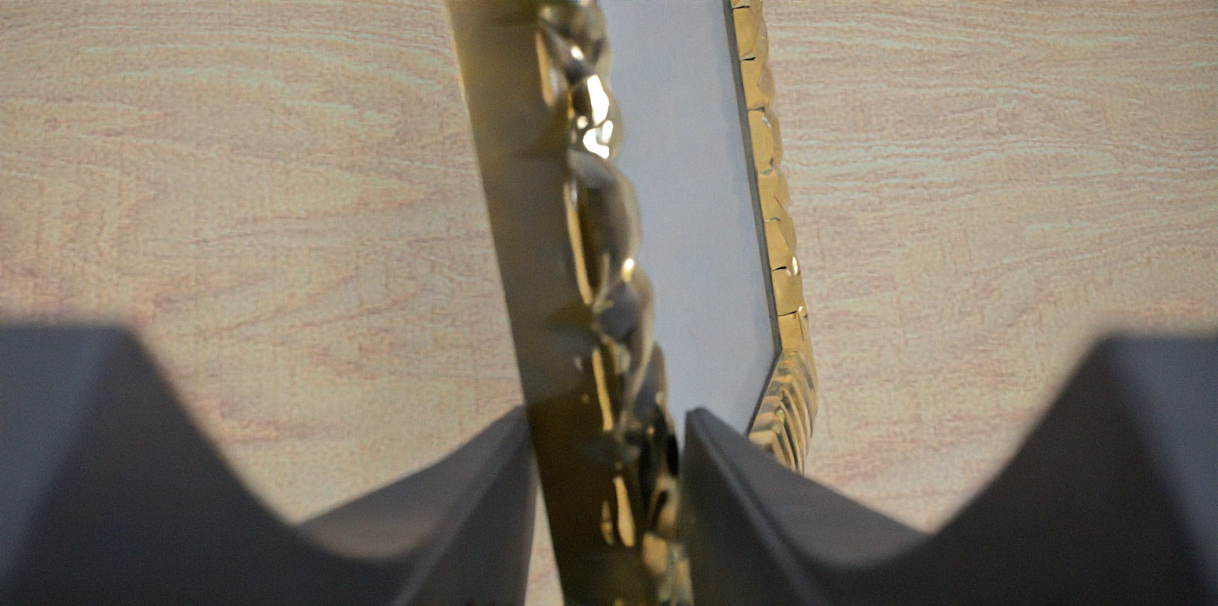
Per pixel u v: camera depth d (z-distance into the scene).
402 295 0.423
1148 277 0.468
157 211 0.420
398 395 0.411
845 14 0.488
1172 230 0.477
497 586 0.108
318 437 0.403
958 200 0.467
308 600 0.050
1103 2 0.509
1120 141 0.487
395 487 0.094
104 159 0.424
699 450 0.122
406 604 0.067
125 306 0.408
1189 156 0.490
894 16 0.491
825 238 0.454
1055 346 0.453
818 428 0.429
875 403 0.435
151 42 0.441
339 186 0.433
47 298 0.405
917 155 0.471
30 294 0.405
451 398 0.414
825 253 0.452
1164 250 0.473
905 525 0.084
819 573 0.069
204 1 0.449
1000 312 0.454
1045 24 0.500
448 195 0.438
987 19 0.497
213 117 0.435
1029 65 0.492
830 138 0.468
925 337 0.447
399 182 0.437
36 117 0.425
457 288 0.427
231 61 0.443
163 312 0.409
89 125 0.427
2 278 0.405
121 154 0.425
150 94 0.434
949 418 0.437
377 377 0.412
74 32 0.438
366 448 0.404
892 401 0.436
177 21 0.445
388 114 0.445
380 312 0.420
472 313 0.425
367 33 0.454
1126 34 0.505
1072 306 0.459
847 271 0.451
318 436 0.403
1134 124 0.491
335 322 0.416
